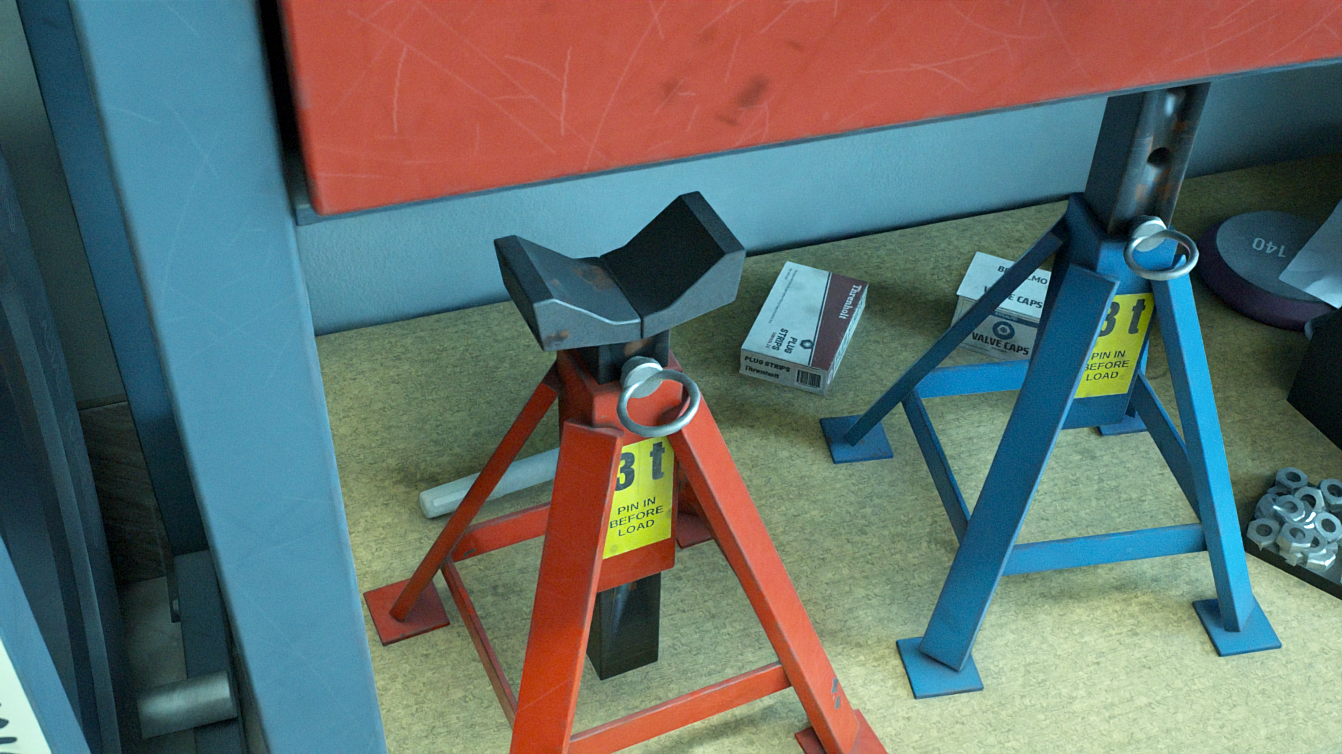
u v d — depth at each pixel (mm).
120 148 331
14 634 324
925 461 869
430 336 1016
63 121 823
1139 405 905
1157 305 749
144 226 346
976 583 794
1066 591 867
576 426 641
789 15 360
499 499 904
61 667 795
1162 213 728
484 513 895
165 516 1038
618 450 641
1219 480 800
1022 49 392
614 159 371
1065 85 405
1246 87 1188
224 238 355
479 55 339
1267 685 820
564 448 645
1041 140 1150
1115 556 812
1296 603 866
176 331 368
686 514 896
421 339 1013
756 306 1055
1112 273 743
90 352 982
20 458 793
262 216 355
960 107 398
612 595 729
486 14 333
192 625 1018
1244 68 424
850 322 1012
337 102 335
